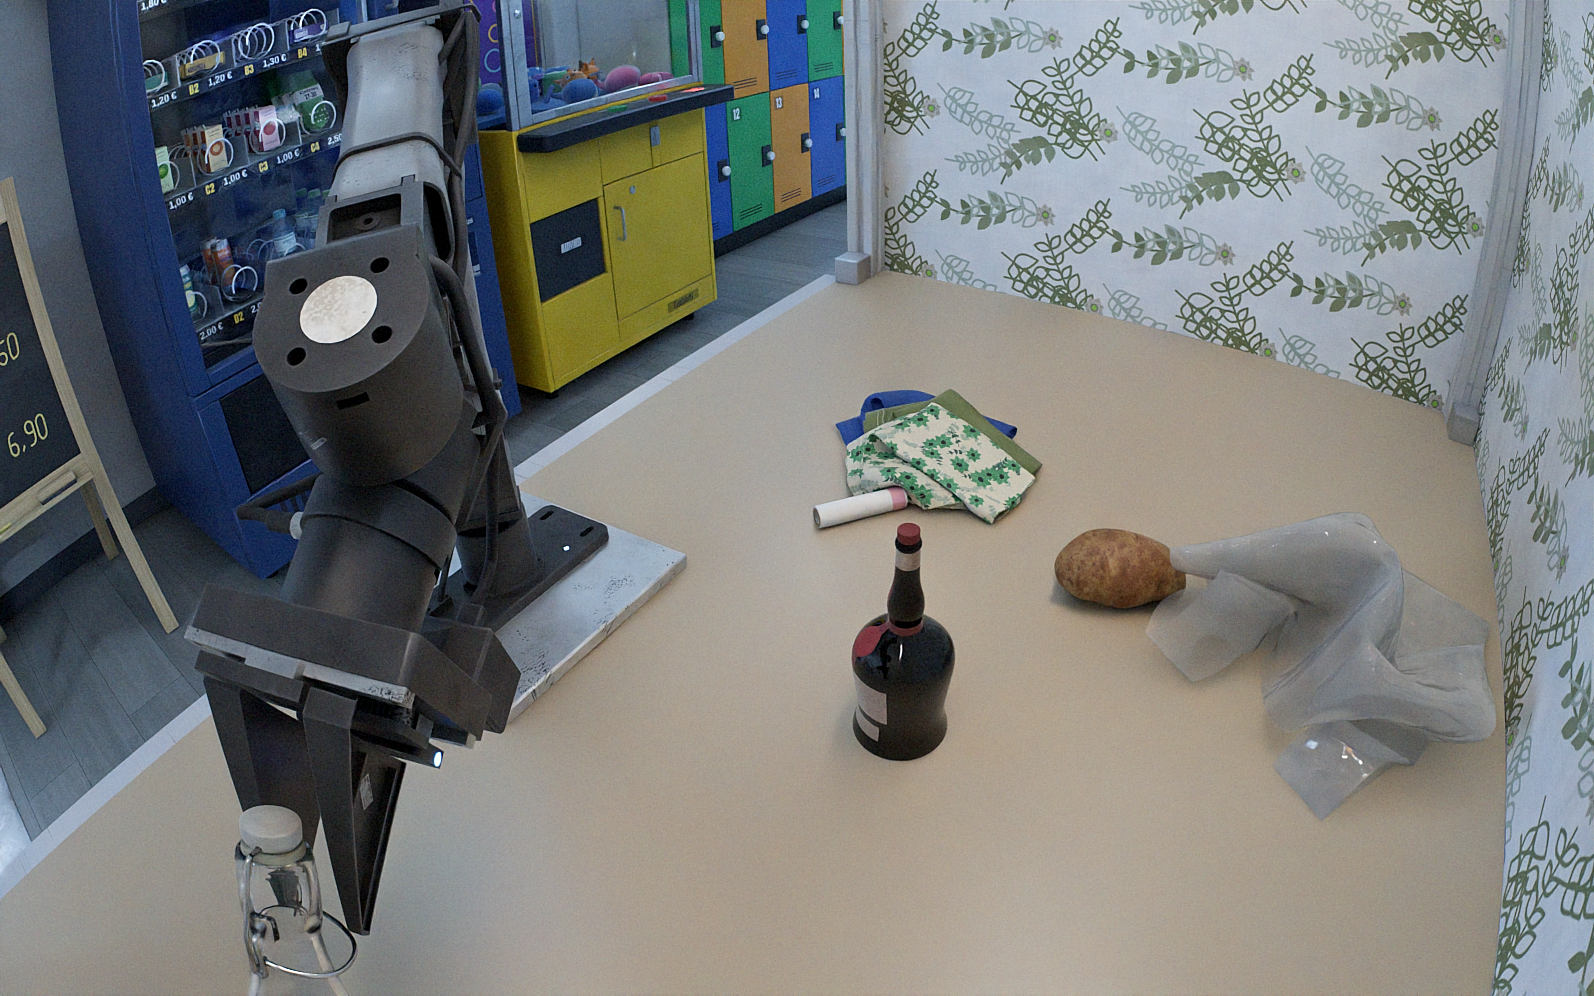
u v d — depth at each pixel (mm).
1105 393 979
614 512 811
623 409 979
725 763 573
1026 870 495
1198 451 874
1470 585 675
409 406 262
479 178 2072
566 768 568
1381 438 896
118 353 1872
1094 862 495
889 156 1209
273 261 250
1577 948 281
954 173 1173
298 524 316
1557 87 581
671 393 999
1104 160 1052
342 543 286
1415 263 886
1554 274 613
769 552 757
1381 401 971
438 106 417
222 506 1773
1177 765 551
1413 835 472
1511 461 701
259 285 1910
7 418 1373
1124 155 1034
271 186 2150
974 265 1232
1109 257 1119
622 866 505
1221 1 857
